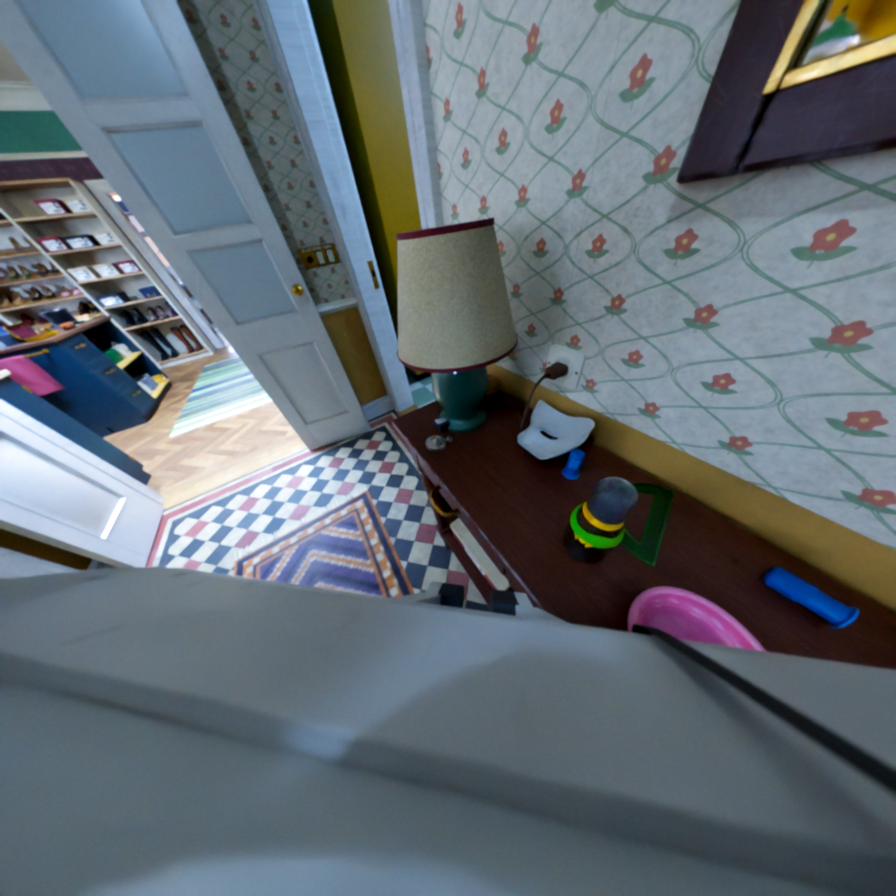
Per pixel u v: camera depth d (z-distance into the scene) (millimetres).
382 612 51
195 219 1028
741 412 306
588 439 529
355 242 1366
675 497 396
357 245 1378
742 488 341
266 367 1447
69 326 2280
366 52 1238
